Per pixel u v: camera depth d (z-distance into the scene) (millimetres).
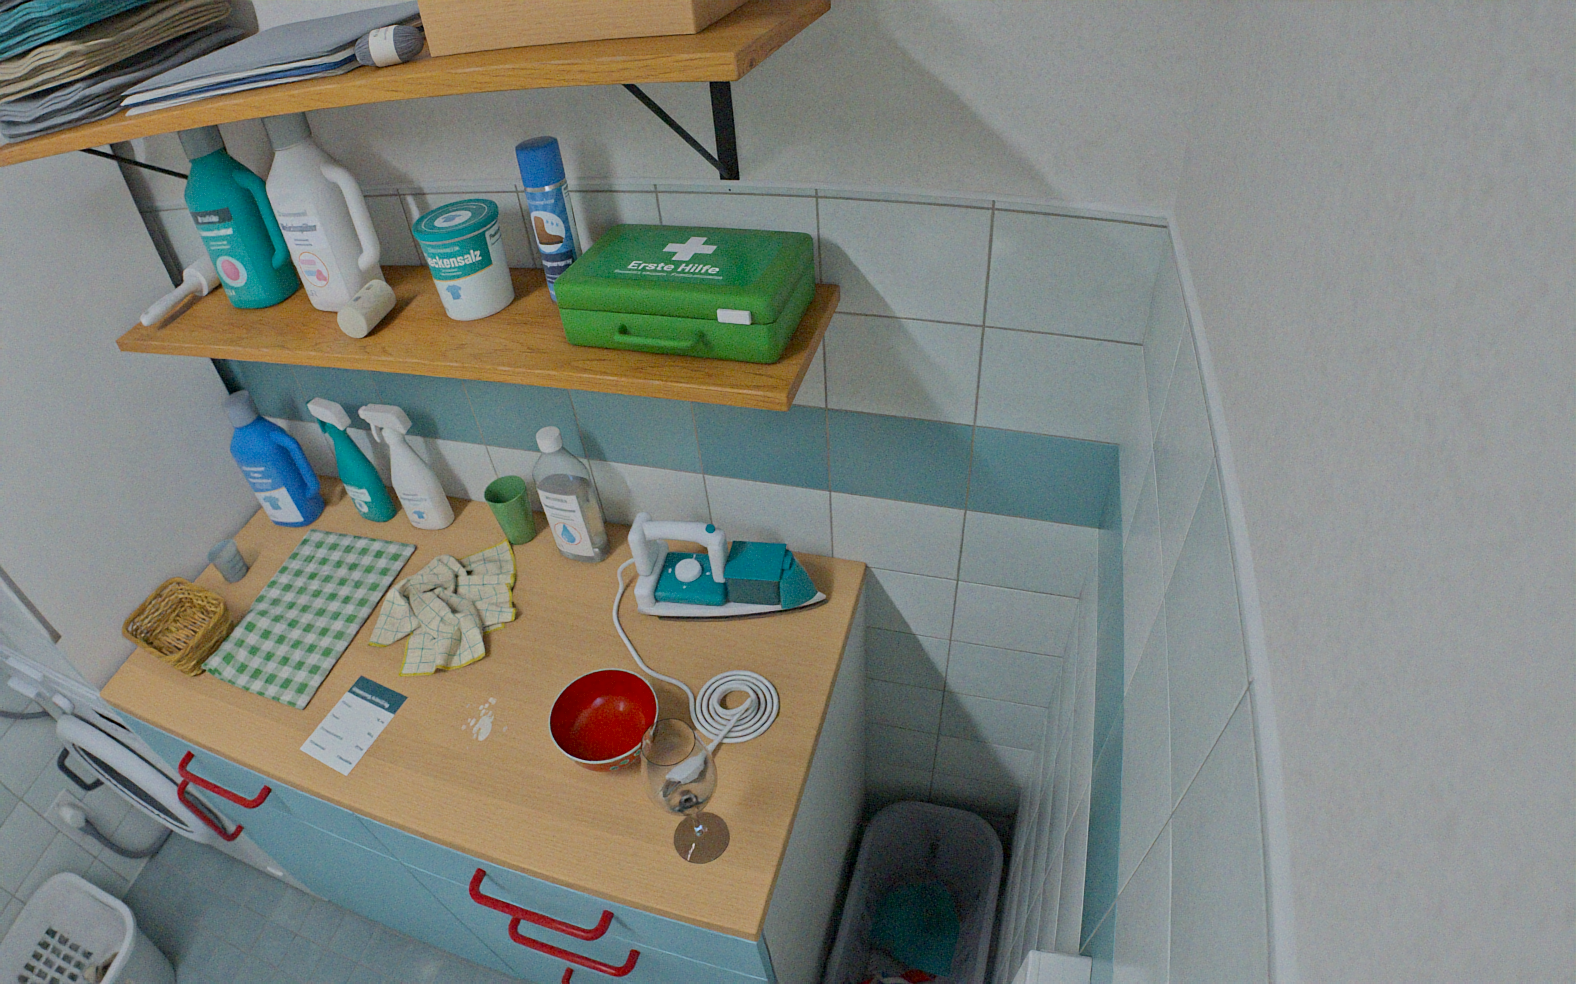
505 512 1311
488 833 985
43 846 1548
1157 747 583
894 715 1573
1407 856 225
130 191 1182
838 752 1302
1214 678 470
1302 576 367
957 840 1702
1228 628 459
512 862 956
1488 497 214
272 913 1768
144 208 1193
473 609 1237
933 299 964
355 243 991
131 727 1220
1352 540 315
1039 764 1394
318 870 1464
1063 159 814
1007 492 1131
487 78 604
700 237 919
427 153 1005
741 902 910
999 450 1086
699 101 876
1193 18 681
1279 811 337
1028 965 649
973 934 1536
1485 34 215
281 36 798
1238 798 387
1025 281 915
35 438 1026
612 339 889
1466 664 214
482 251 932
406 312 1017
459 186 1023
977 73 779
